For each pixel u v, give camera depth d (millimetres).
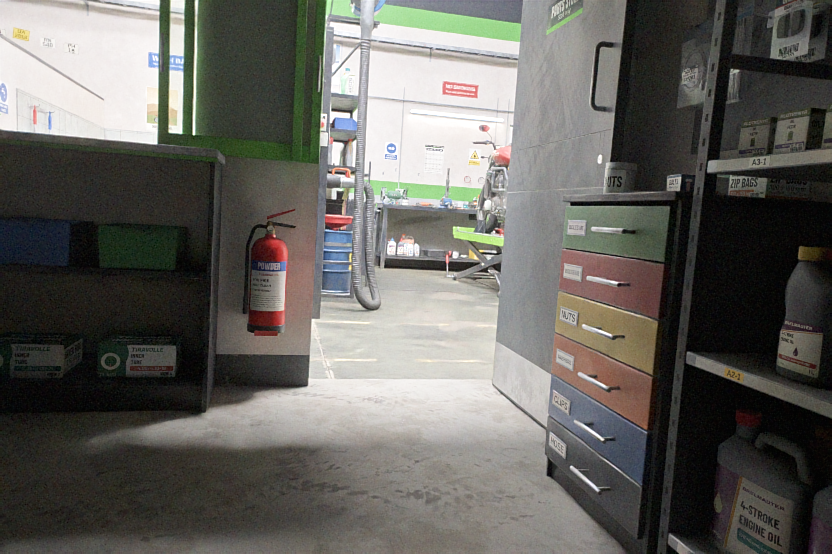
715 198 1395
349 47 8986
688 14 2046
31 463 1843
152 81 8465
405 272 8507
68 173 2485
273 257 2516
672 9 2129
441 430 2327
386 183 9313
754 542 1234
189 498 1680
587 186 2157
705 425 1458
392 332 4167
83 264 2315
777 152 1178
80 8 8193
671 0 2137
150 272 2266
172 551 1428
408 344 3818
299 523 1582
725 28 1293
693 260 1342
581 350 1754
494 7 9394
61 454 1916
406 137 9307
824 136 1083
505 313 2847
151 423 2214
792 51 1503
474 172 9599
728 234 1417
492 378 3137
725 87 1308
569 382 1815
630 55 1998
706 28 1793
